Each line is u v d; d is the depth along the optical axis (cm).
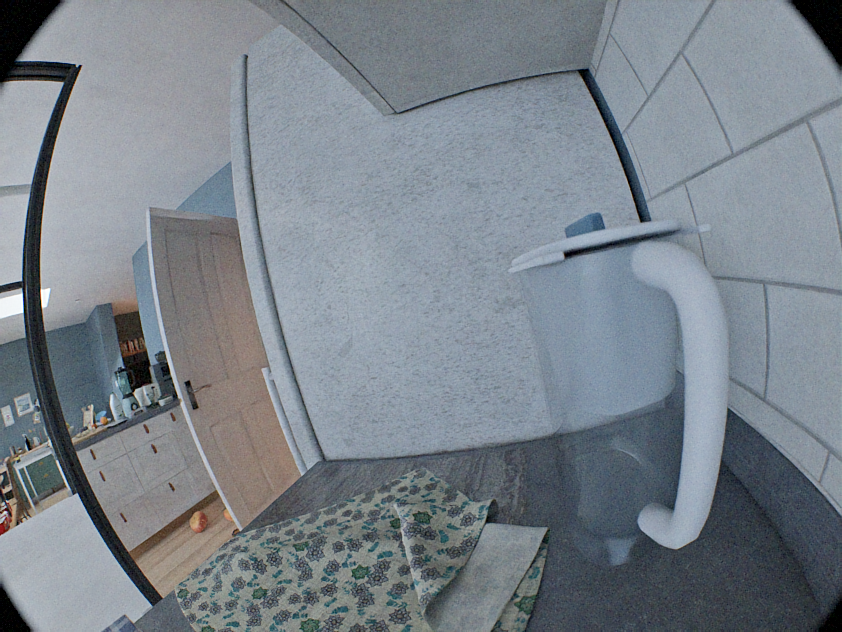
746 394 18.7
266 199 50.3
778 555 7.7
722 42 7.1
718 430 9.0
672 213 28.0
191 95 107.4
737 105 9.9
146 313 262.0
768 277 13.8
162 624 14.1
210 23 66.2
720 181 16.7
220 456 141.6
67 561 24.1
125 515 125.1
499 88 37.2
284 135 47.3
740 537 12.4
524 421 45.3
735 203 15.7
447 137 40.8
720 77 9.9
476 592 20.1
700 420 9.5
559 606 16.5
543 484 33.4
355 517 35.6
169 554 132.8
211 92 114.6
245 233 52.7
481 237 42.4
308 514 37.6
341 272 48.7
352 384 51.6
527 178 39.2
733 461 19.6
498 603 18.3
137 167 135.9
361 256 47.4
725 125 12.6
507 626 16.0
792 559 6.1
